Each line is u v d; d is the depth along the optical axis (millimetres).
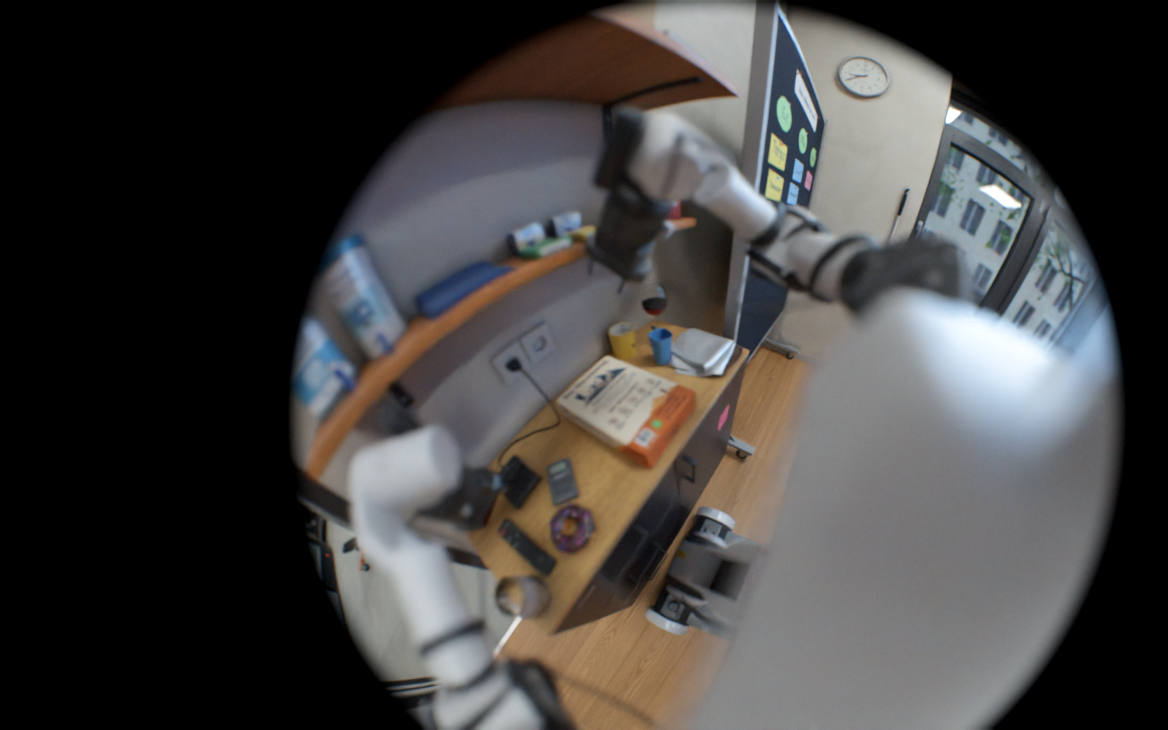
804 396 100
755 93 233
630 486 471
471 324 312
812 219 272
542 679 121
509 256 318
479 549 330
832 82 402
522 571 328
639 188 182
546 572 325
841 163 820
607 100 209
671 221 468
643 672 680
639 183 177
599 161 143
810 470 68
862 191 892
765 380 1881
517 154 191
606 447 525
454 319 180
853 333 96
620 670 671
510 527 362
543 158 238
